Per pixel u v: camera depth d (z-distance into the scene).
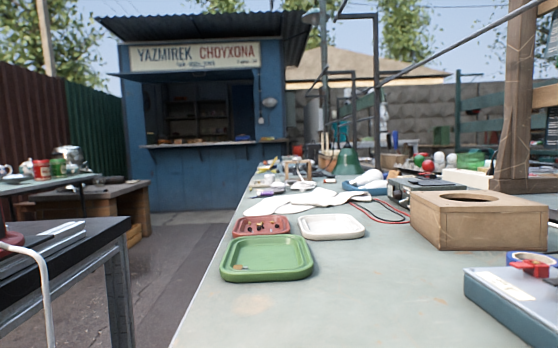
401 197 0.692
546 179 0.787
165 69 4.099
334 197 0.810
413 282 0.335
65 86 3.798
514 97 0.771
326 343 0.240
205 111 5.903
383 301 0.298
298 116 6.300
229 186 4.288
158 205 4.289
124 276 0.728
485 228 0.413
